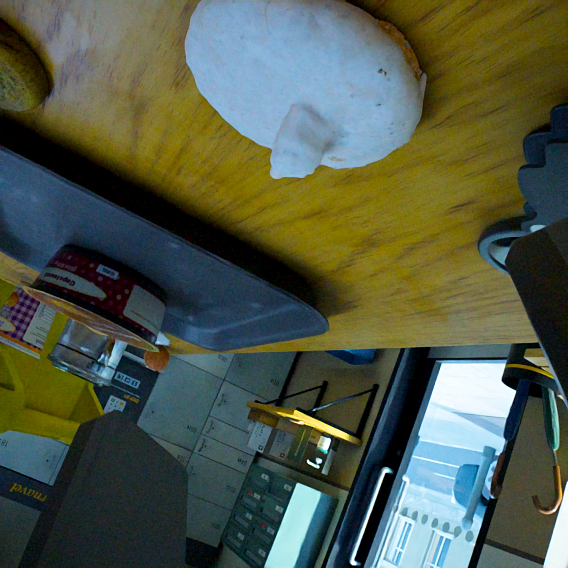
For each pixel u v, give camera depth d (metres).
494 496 2.215
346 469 3.345
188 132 0.263
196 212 0.353
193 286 0.516
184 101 0.239
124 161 0.323
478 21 0.145
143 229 0.417
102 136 0.304
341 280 0.363
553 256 0.068
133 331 0.535
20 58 0.243
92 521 0.081
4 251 0.642
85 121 0.294
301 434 3.369
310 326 0.414
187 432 4.182
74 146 0.332
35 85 0.258
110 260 0.541
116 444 0.092
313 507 3.195
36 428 1.923
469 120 0.181
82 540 0.078
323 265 0.351
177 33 0.198
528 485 2.211
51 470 3.804
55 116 0.303
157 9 0.190
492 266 0.266
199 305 0.581
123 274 0.540
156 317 0.569
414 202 0.241
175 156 0.292
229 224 0.350
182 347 0.958
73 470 0.087
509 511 2.230
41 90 0.265
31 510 4.159
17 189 0.452
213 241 0.359
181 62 0.214
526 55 0.149
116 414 0.095
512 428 2.255
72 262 0.538
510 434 2.259
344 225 0.289
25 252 0.653
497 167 0.197
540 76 0.153
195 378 4.248
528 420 2.365
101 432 0.091
